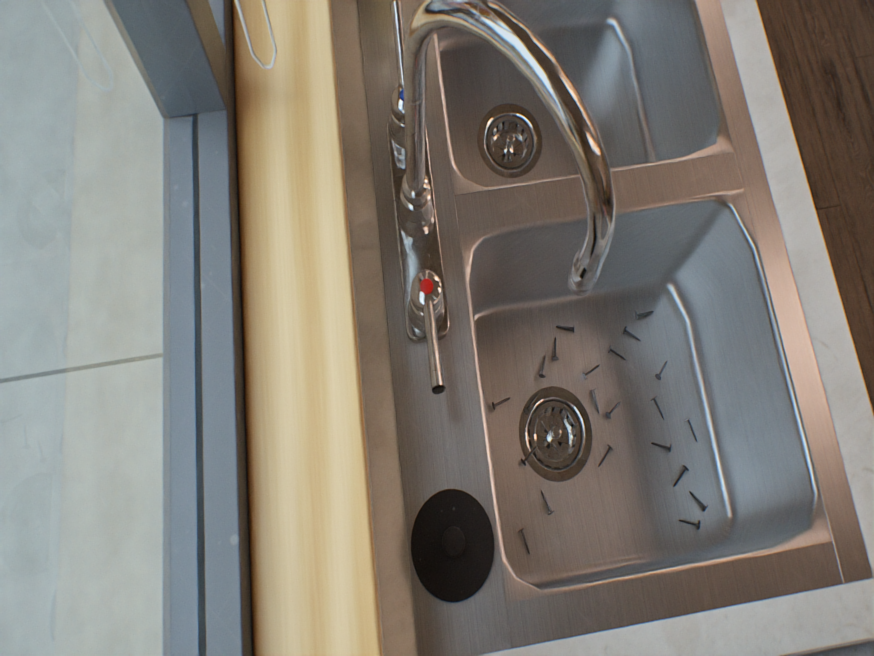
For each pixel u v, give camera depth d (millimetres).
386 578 723
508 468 955
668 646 707
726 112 880
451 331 797
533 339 1006
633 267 981
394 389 777
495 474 951
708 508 940
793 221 840
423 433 764
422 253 809
